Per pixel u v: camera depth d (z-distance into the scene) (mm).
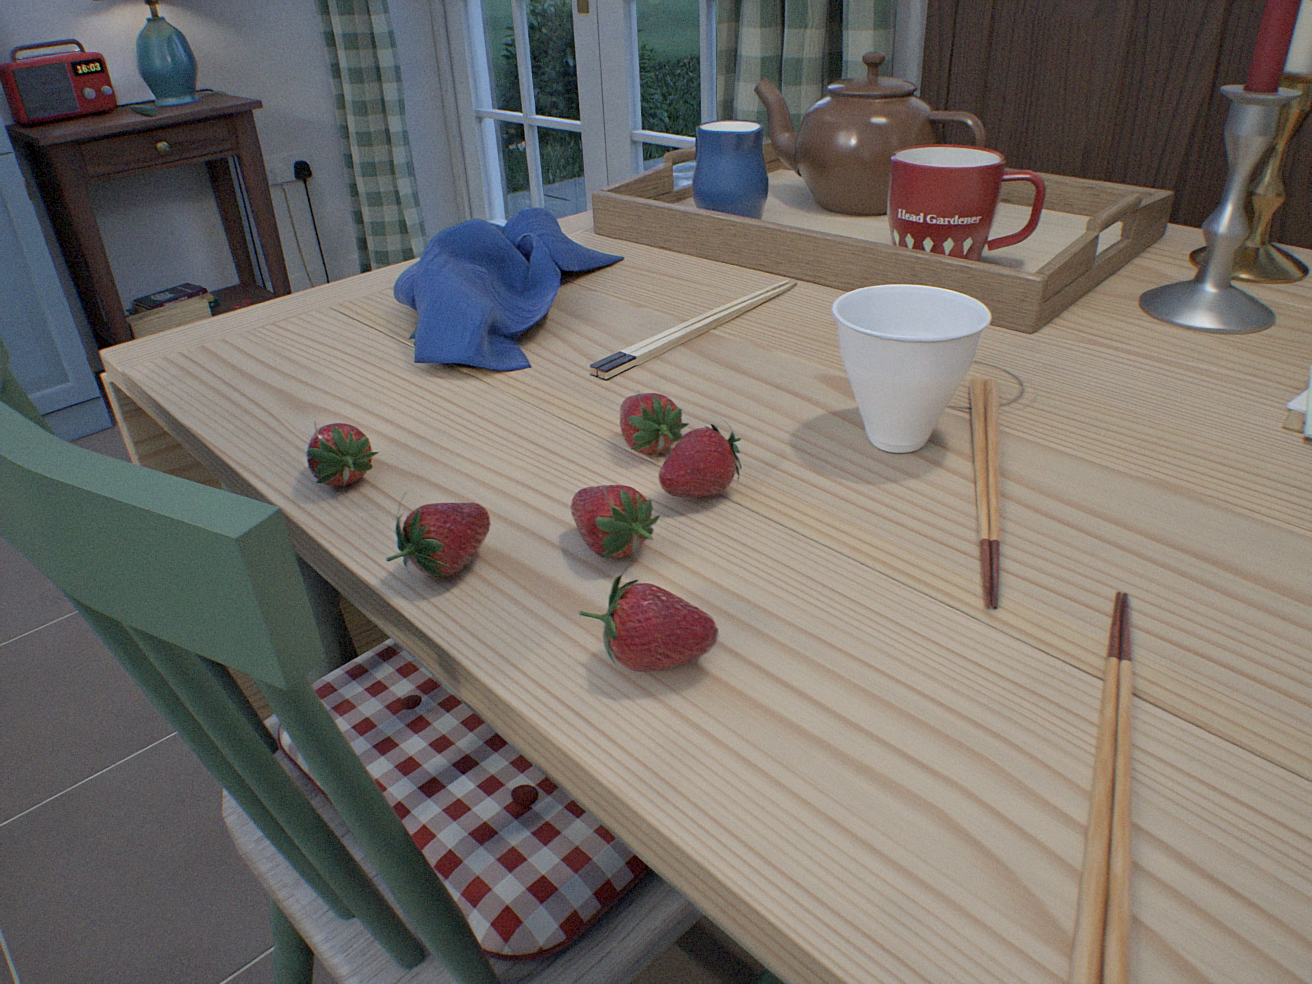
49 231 2411
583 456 521
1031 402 558
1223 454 496
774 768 322
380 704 723
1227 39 1159
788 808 306
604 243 883
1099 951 250
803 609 397
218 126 2317
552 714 348
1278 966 249
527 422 561
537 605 406
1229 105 1184
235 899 1119
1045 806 302
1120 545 427
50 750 1343
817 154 871
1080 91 1314
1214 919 263
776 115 944
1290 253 795
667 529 454
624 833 323
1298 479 471
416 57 2711
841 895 277
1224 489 465
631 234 877
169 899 1120
